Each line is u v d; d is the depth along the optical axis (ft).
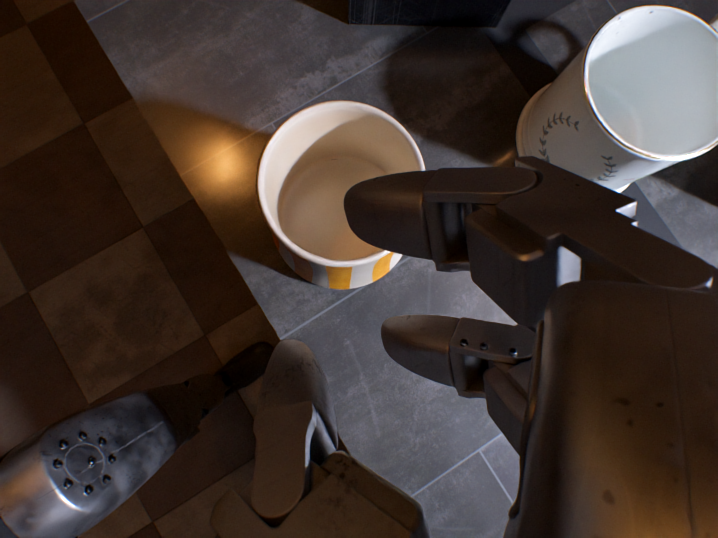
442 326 0.512
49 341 3.383
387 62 1.058
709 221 1.047
